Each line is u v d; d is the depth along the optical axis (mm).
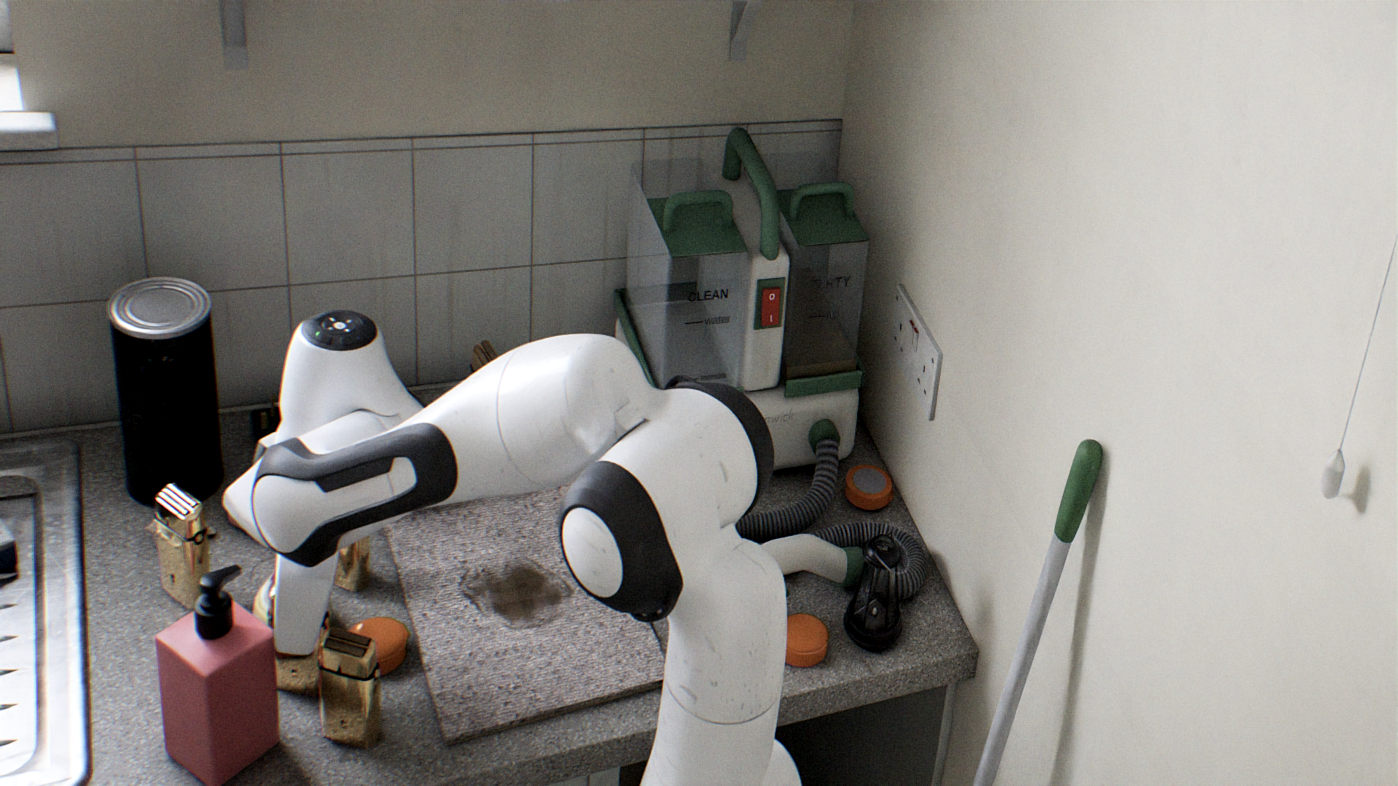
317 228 2126
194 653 1702
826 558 2117
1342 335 1429
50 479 2018
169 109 1989
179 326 1941
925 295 2217
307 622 1720
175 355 1945
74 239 1999
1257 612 1578
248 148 2043
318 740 1825
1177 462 1685
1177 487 1688
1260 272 1529
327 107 2072
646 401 1495
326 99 2067
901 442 2332
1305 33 1442
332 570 1733
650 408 1491
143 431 1976
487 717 1881
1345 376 1430
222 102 2012
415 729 1862
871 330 2399
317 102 2063
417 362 2273
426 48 2096
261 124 2044
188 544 1881
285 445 1584
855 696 2075
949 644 2145
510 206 2236
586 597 2049
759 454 1517
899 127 2248
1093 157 1787
